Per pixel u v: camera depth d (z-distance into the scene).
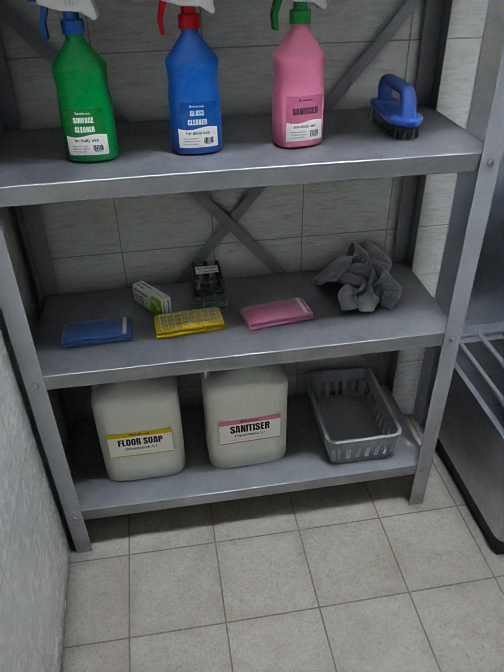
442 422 1.566
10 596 0.927
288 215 1.329
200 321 1.205
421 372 1.662
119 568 1.362
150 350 1.159
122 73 1.107
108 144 0.953
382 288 1.274
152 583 1.331
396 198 1.347
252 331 1.205
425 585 1.317
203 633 1.237
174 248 1.330
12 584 0.944
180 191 0.938
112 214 1.261
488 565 1.354
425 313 1.249
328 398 1.598
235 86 1.153
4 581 0.908
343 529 1.440
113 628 1.248
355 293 1.245
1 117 1.104
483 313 1.578
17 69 1.074
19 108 1.112
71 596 1.307
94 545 1.412
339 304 1.281
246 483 1.379
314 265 1.414
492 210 1.402
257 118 1.151
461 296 1.142
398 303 1.282
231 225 1.304
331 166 0.955
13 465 1.024
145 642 1.223
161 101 1.147
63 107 0.914
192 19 0.881
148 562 1.374
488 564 1.356
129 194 0.927
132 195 0.929
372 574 1.342
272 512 1.484
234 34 1.100
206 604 1.289
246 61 1.130
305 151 0.994
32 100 1.108
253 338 1.186
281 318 1.213
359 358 1.602
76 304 1.296
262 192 1.288
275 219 1.329
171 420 1.308
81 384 1.122
